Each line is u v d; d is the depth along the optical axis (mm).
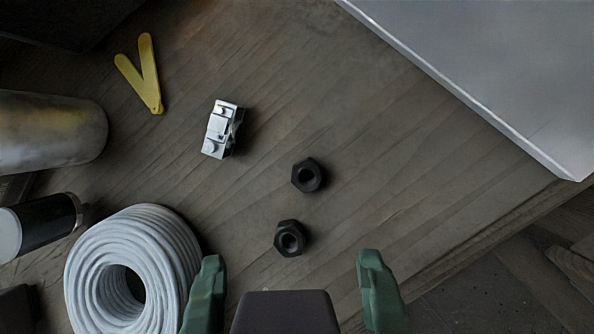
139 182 301
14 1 215
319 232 240
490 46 197
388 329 99
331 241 236
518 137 190
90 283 242
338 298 231
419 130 222
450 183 213
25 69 371
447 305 927
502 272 889
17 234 226
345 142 239
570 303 703
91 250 242
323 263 237
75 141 272
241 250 260
